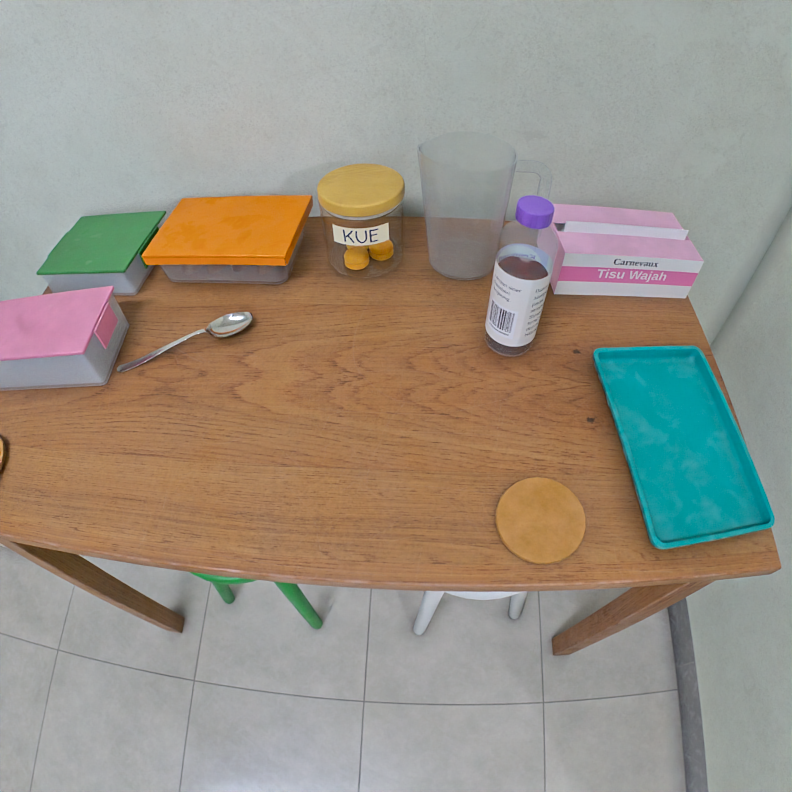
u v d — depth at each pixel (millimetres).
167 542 449
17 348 509
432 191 735
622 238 609
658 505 464
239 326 608
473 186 724
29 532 447
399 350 587
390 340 596
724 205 696
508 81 581
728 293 850
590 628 823
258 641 1061
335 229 595
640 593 641
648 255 590
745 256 773
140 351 593
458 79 584
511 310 518
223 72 574
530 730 941
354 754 918
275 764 899
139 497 476
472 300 635
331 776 889
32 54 513
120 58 540
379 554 447
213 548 448
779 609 678
